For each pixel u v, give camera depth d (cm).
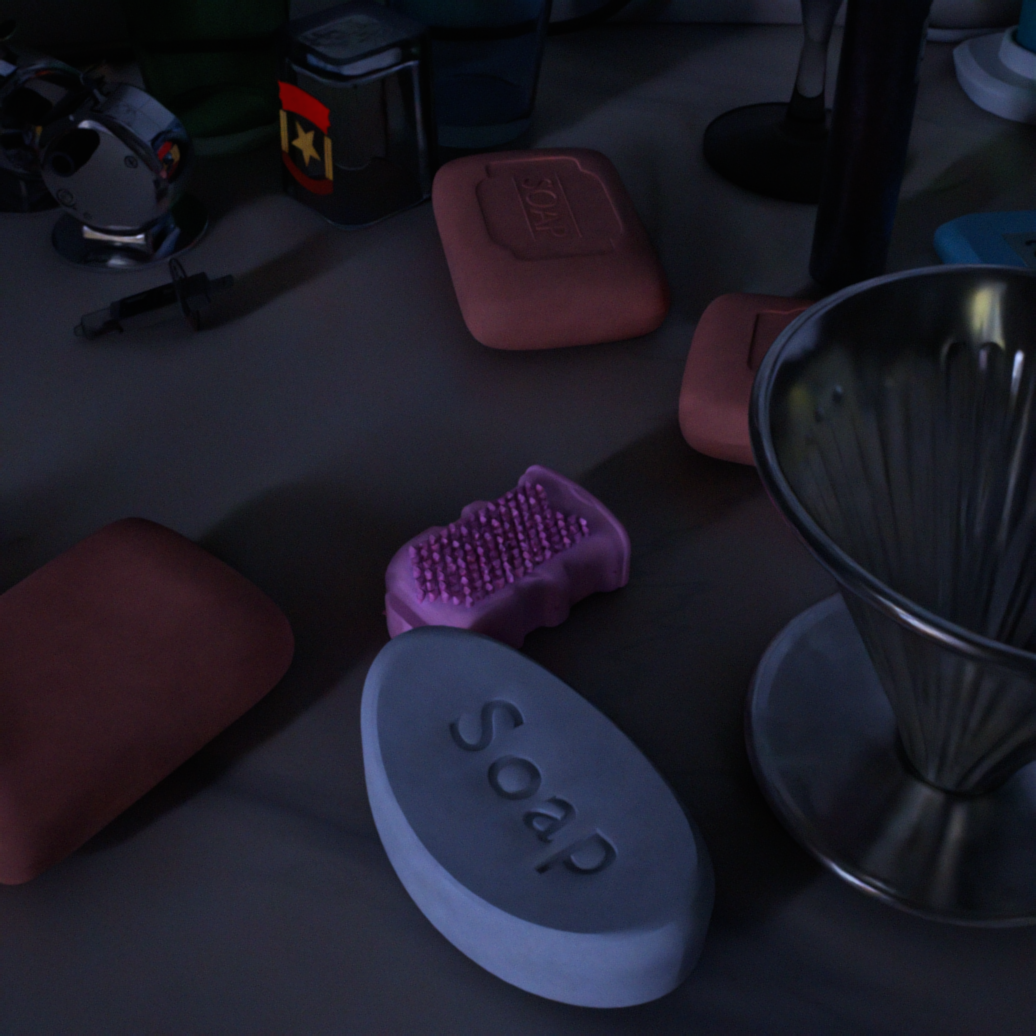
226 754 32.7
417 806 28.6
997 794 31.3
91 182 46.3
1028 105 54.7
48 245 48.4
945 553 31.7
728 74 57.9
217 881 30.2
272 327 44.8
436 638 30.8
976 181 51.9
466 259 43.4
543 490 36.3
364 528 38.2
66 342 44.3
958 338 30.3
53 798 28.8
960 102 56.7
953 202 50.8
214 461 40.1
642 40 60.3
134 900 29.8
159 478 39.6
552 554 34.6
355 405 41.9
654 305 42.7
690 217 49.6
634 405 42.0
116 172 45.8
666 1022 27.9
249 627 32.2
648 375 43.0
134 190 46.1
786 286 46.6
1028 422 30.8
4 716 30.0
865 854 29.6
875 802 30.9
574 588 35.3
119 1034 27.5
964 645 22.3
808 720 32.4
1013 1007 27.9
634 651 35.1
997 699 25.2
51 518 38.4
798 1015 27.9
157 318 43.6
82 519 38.4
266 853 30.8
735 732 33.2
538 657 34.9
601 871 27.3
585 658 34.9
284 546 37.7
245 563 37.2
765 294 42.0
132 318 43.5
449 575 34.3
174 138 46.4
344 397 42.2
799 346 28.2
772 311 40.9
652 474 39.8
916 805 31.0
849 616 34.6
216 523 38.3
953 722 27.5
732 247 48.2
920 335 30.1
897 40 40.0
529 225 44.0
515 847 27.9
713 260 47.6
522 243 43.4
